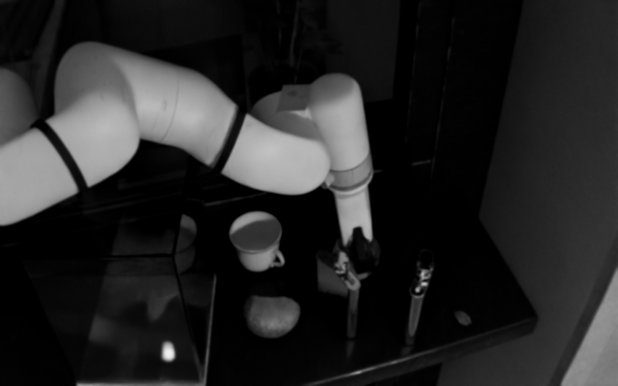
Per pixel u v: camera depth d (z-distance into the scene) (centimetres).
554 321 97.6
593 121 79.5
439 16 89.5
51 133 49.7
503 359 118.7
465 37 92.3
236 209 101.0
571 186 87.4
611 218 78.9
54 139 49.8
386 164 106.4
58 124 50.3
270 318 87.8
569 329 93.3
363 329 90.4
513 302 94.0
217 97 63.6
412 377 153.4
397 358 86.6
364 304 93.9
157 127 61.4
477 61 96.0
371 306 93.6
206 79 64.6
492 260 100.7
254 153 64.3
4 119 53.4
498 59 97.0
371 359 86.5
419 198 112.6
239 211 101.5
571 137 85.4
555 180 91.4
